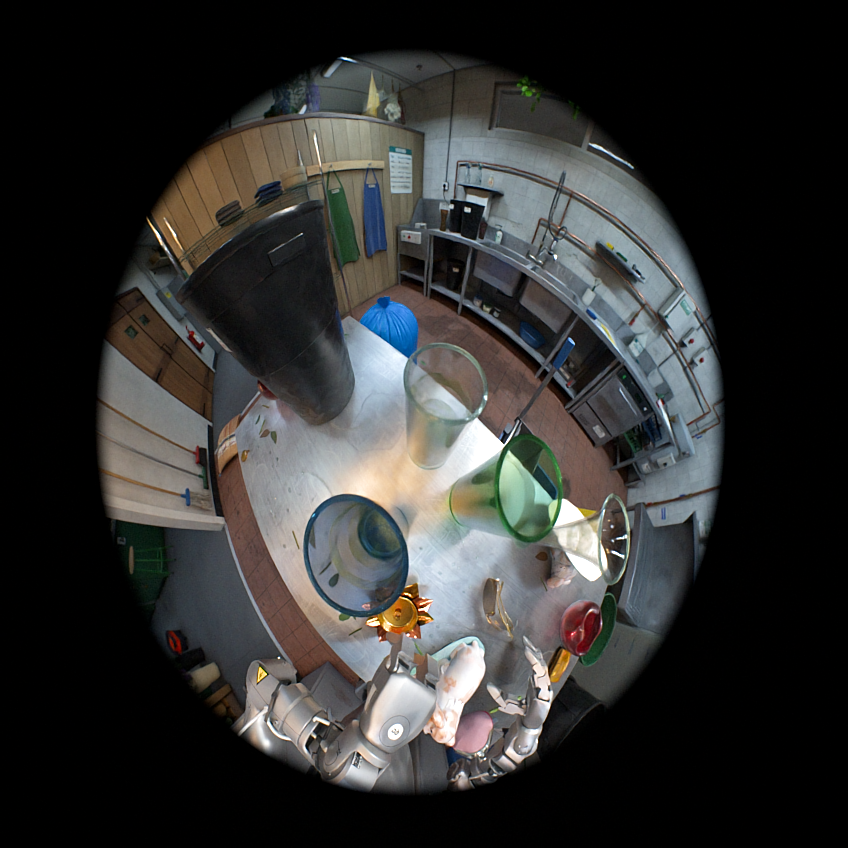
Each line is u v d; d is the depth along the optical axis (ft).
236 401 4.729
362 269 5.543
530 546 0.845
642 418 1.846
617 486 3.185
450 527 0.949
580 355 4.200
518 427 2.234
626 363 1.882
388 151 2.214
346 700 1.070
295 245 0.335
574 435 4.173
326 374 0.902
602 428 3.348
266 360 0.544
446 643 0.608
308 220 0.322
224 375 5.506
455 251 5.741
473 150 1.913
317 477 1.060
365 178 2.645
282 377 0.680
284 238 0.286
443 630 0.654
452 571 0.831
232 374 5.453
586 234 1.683
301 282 0.454
